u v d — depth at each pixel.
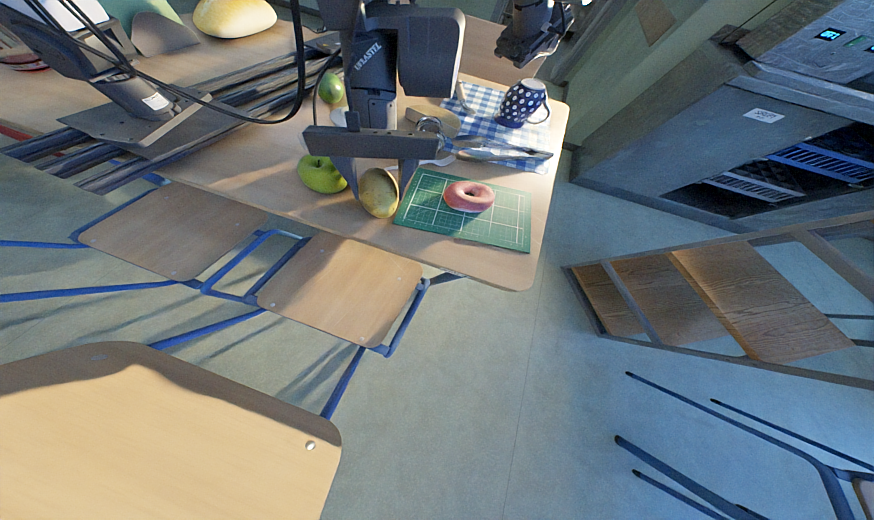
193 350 0.777
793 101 0.776
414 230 0.316
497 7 1.938
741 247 0.780
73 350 0.228
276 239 1.034
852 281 0.437
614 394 0.884
